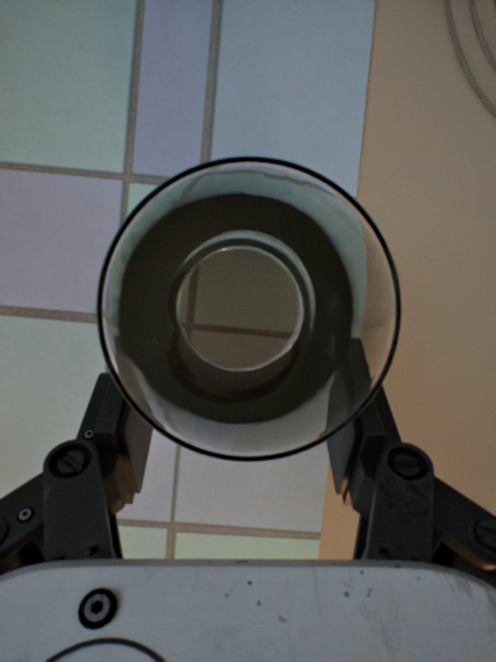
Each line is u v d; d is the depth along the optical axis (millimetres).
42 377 195
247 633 67
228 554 203
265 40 191
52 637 66
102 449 107
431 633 68
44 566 77
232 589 73
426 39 195
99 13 188
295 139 194
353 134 195
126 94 190
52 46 188
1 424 195
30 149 190
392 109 197
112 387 115
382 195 198
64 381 196
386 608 71
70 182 191
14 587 73
